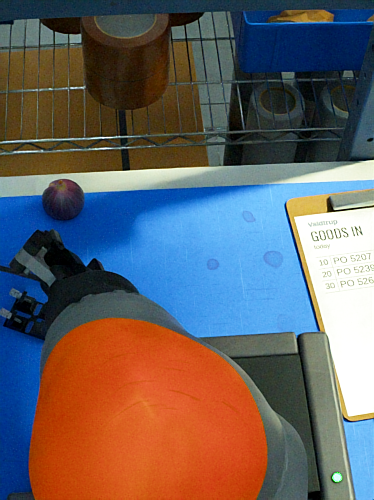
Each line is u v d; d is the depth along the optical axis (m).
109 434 0.425
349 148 1.213
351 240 1.144
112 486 0.418
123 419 0.426
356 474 0.982
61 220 1.148
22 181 1.181
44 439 0.459
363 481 0.978
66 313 0.575
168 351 0.474
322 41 1.525
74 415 0.446
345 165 1.216
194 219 1.156
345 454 0.825
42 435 0.464
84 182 1.184
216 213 1.163
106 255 1.123
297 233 1.147
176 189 1.181
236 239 1.143
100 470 0.421
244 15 1.489
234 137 2.012
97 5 0.554
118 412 0.429
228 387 0.469
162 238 1.139
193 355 0.479
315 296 1.099
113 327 0.510
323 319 1.082
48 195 1.120
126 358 0.460
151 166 1.744
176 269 1.116
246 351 0.877
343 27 1.497
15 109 1.809
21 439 0.990
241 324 1.078
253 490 0.467
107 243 1.132
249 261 1.126
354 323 1.080
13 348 1.049
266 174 1.202
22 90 1.547
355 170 1.212
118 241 1.134
